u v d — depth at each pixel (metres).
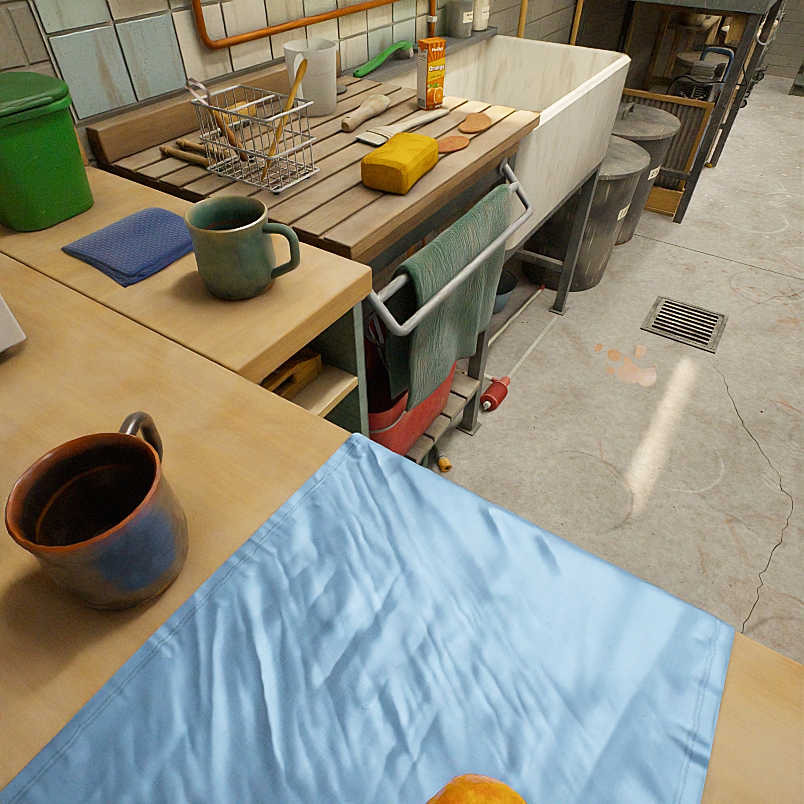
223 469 0.462
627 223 2.454
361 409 0.873
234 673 0.346
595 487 1.554
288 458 0.471
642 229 2.650
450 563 0.401
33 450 0.476
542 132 1.181
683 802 0.299
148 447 0.360
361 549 0.408
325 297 0.645
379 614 0.373
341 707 0.332
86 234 0.750
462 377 1.556
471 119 1.064
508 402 1.797
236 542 0.413
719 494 1.539
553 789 0.303
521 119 1.084
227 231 0.572
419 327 0.899
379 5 1.341
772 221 2.717
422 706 0.333
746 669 0.350
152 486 0.338
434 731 0.323
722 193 2.945
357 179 0.875
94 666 0.349
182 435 0.489
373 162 0.813
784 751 0.318
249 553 0.405
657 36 3.789
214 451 0.476
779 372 1.910
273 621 0.369
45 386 0.534
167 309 0.626
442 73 1.086
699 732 0.323
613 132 2.167
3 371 0.549
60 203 0.759
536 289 2.273
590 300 2.218
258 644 0.358
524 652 0.356
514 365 1.929
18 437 0.487
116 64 0.901
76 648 0.357
